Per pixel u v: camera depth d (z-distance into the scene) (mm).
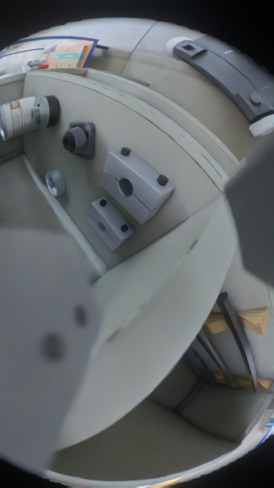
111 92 116
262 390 164
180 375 449
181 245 79
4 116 169
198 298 56
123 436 58
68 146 197
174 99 445
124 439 53
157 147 143
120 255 371
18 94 201
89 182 284
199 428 204
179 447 52
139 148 160
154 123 122
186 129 268
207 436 113
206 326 219
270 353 134
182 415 331
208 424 205
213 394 343
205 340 249
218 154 255
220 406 258
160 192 146
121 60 336
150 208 168
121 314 52
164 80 371
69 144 192
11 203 418
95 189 284
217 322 200
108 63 386
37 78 135
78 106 163
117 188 188
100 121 165
